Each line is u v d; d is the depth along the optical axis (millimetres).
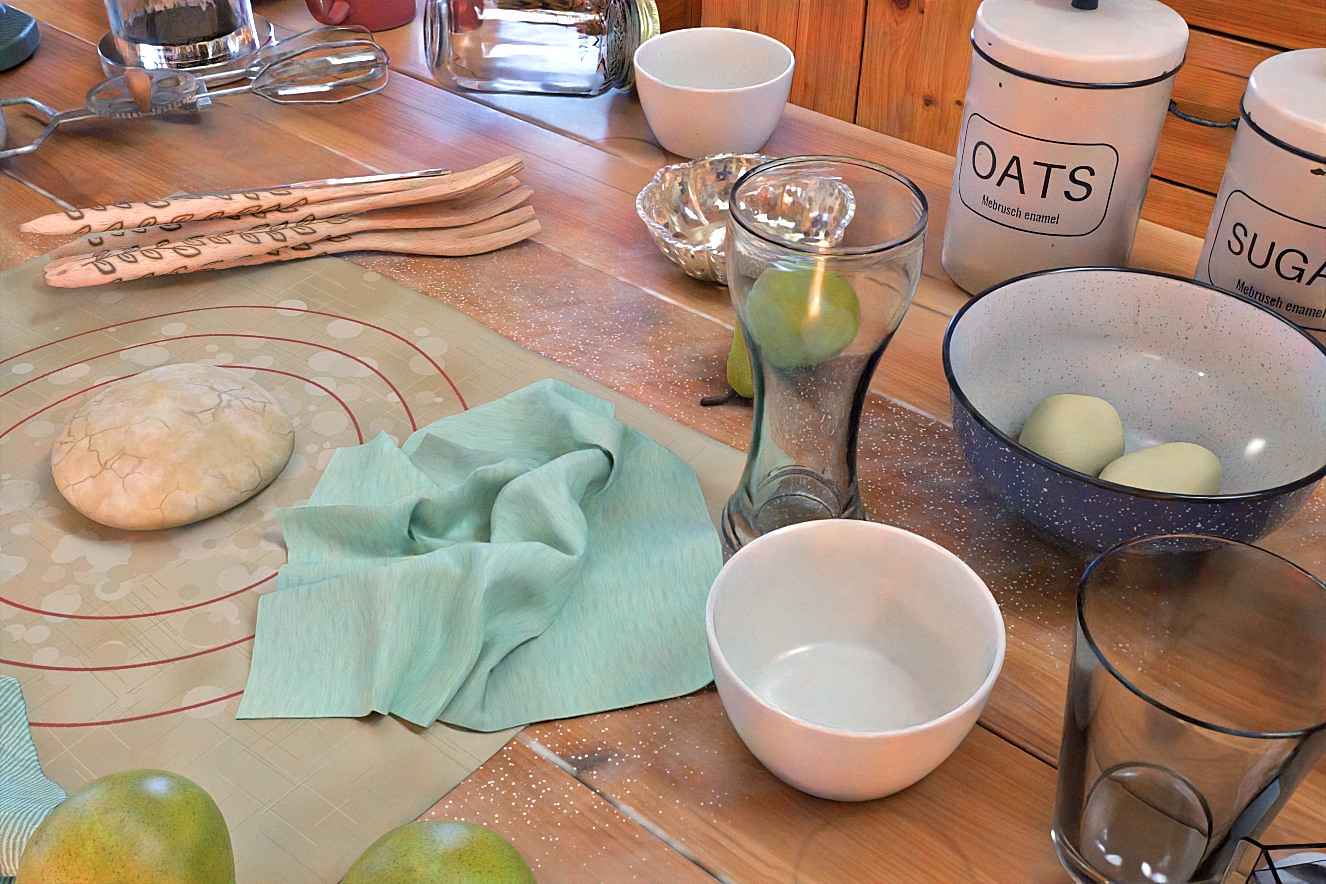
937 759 489
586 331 772
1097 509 554
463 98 1028
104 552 623
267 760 528
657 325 777
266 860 492
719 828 505
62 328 772
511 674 562
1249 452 646
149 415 638
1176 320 673
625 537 629
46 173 927
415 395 721
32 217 878
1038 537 619
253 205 811
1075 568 616
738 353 702
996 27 715
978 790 519
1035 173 733
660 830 504
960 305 795
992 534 635
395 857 415
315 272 817
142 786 435
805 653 568
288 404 714
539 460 672
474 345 758
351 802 512
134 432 630
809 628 570
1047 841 500
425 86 1046
